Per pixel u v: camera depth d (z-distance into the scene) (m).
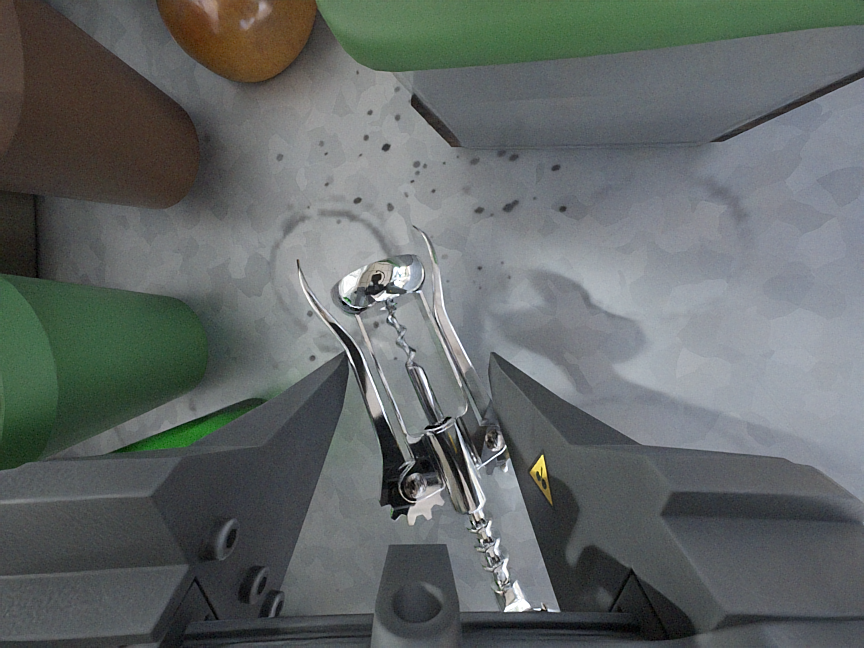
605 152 0.144
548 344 0.156
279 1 0.153
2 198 0.229
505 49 0.069
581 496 0.068
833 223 0.126
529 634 0.051
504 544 0.169
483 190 0.159
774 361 0.133
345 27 0.073
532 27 0.064
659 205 0.140
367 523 0.190
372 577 0.191
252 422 0.077
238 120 0.194
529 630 0.052
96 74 0.150
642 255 0.142
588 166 0.146
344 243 0.181
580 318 0.151
